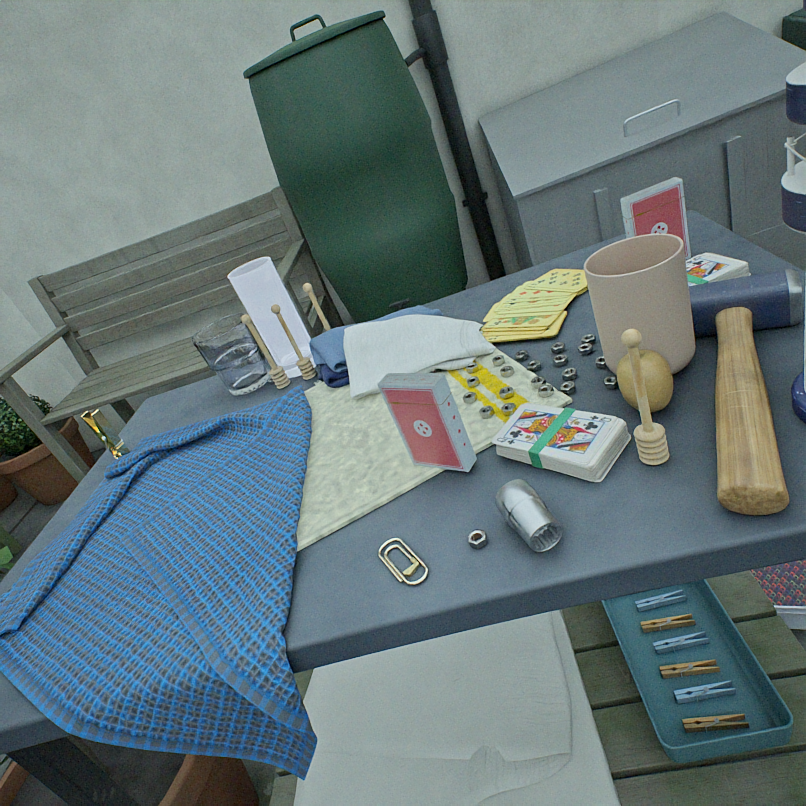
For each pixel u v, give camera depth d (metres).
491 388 0.593
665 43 1.977
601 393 0.528
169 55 2.050
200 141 2.180
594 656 0.886
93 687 0.448
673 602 0.907
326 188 1.728
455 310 0.804
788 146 0.351
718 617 0.860
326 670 1.023
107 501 0.657
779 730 0.702
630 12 1.987
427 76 2.071
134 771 0.972
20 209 2.312
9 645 0.531
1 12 2.003
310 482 0.568
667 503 0.401
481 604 0.390
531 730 0.814
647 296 0.464
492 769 0.792
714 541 0.365
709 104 1.629
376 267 1.838
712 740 0.712
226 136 2.171
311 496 0.548
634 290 0.463
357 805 0.832
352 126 1.643
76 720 0.438
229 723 0.440
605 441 0.449
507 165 1.808
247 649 0.419
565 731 0.785
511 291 0.789
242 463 0.639
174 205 2.295
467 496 0.476
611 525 0.401
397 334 0.708
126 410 2.613
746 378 0.435
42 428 2.164
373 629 0.403
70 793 0.573
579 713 0.827
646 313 0.471
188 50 2.042
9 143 2.197
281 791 0.892
